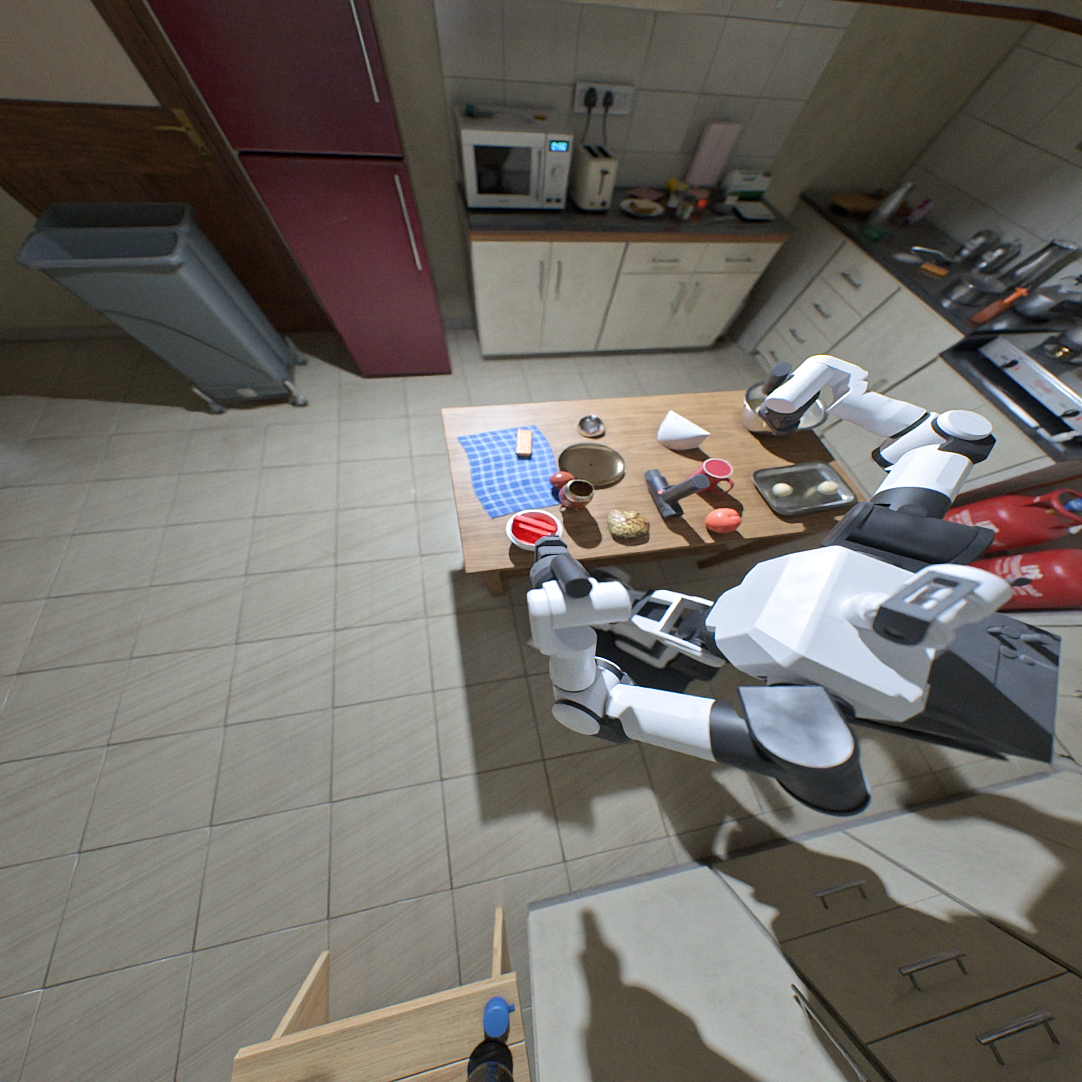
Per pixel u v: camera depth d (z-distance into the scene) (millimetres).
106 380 2018
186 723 1297
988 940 798
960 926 838
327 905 1105
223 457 1836
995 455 1431
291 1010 893
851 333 1860
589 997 802
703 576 1721
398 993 1032
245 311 1659
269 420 1970
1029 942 786
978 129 1635
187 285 1309
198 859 1132
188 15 885
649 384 2337
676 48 1365
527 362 2350
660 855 1220
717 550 1531
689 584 1697
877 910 909
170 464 1795
